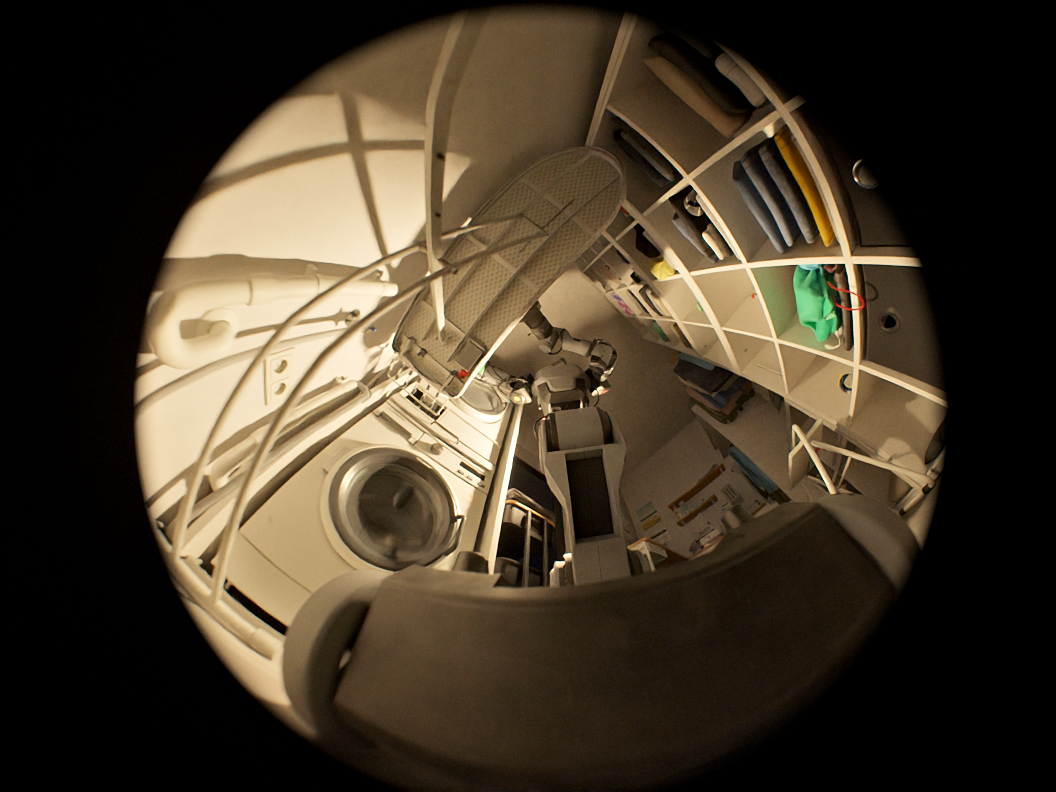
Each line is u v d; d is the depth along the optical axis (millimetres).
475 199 460
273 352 223
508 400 1654
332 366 457
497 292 614
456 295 650
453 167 287
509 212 526
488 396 1507
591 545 326
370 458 530
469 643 86
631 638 79
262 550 160
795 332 432
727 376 1282
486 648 84
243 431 198
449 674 64
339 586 101
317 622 59
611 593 112
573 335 2534
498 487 891
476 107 158
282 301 188
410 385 945
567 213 519
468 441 992
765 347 820
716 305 775
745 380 1278
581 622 97
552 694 55
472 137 232
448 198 375
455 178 325
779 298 436
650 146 300
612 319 2432
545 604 113
